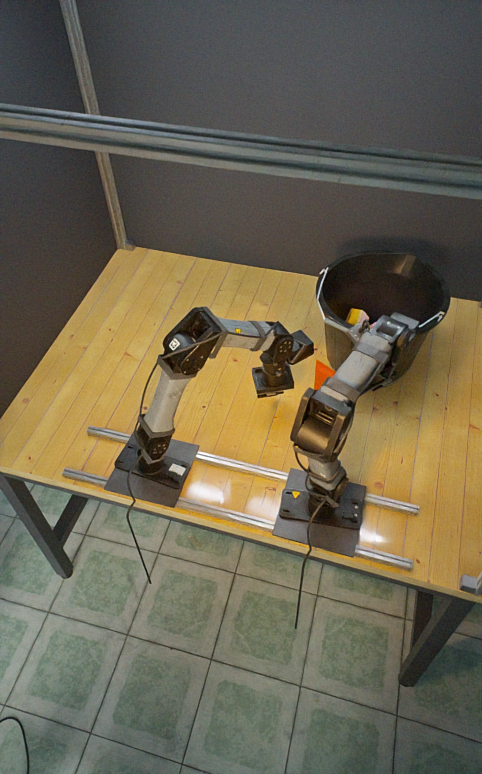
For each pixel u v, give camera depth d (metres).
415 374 1.686
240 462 1.502
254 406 1.640
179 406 1.653
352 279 1.665
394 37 1.394
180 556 2.221
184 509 1.448
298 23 1.433
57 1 1.536
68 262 1.826
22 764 1.832
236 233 1.946
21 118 0.729
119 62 1.641
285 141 0.666
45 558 2.245
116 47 1.613
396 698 1.891
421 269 1.591
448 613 1.416
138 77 1.656
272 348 1.369
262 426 1.595
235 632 2.039
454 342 1.757
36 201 1.611
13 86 1.436
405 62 1.425
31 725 1.895
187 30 1.523
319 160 0.649
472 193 0.625
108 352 1.801
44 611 2.120
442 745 1.809
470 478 1.467
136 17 1.539
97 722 1.889
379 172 0.645
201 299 1.935
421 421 1.582
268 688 1.925
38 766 1.826
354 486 1.436
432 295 1.570
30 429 1.628
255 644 2.012
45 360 1.791
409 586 1.374
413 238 1.764
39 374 1.756
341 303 1.702
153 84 1.657
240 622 2.059
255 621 2.059
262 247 1.955
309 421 1.077
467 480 1.463
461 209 1.653
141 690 1.941
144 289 1.979
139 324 1.873
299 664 1.966
